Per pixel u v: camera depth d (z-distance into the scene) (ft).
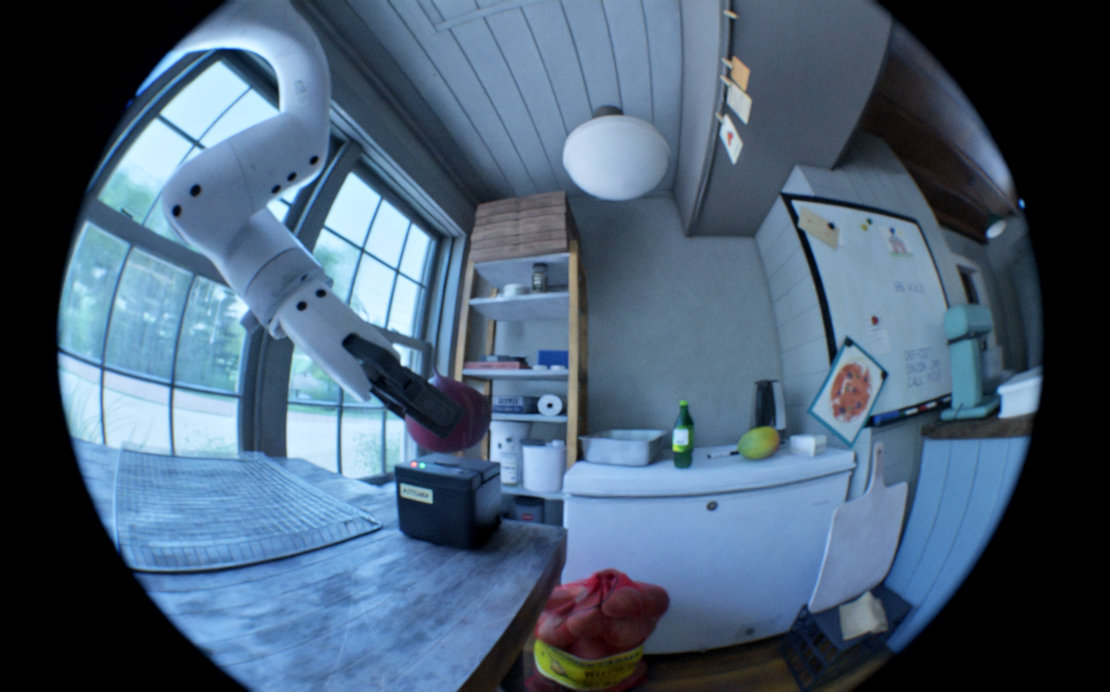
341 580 0.566
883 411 1.658
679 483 2.276
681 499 2.233
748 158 2.714
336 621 0.349
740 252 4.480
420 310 4.730
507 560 0.967
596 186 3.120
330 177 2.431
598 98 3.085
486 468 1.284
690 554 2.042
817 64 0.984
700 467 2.553
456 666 0.313
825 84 1.174
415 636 0.403
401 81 2.522
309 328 0.528
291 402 2.197
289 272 0.535
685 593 1.898
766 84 1.553
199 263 1.201
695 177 3.460
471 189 5.206
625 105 3.163
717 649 1.478
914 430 1.430
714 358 4.202
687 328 4.424
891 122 1.598
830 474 1.877
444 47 2.094
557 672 1.157
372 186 3.394
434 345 4.663
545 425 4.584
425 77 2.545
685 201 4.329
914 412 1.380
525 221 3.982
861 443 1.785
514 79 2.788
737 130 2.321
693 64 1.989
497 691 0.624
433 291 4.991
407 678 0.222
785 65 1.210
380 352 0.533
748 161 2.766
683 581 1.956
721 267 4.510
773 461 2.292
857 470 1.733
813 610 1.030
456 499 1.068
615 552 2.228
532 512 3.601
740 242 4.520
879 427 1.536
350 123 2.306
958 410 0.789
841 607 0.836
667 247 4.835
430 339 4.754
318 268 0.629
